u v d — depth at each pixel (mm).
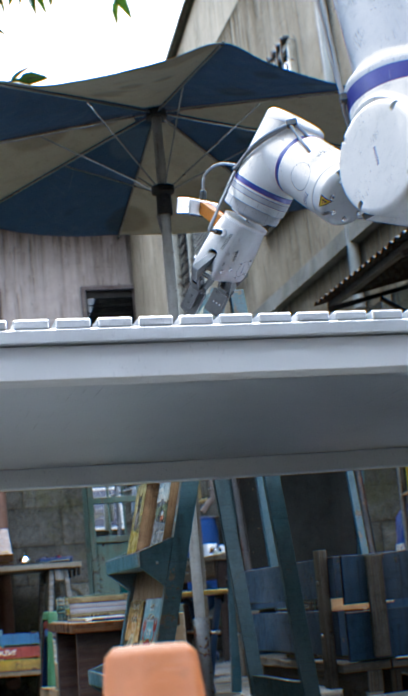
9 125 3566
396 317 1535
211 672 3522
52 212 4333
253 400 1972
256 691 3195
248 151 1900
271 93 3549
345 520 4529
